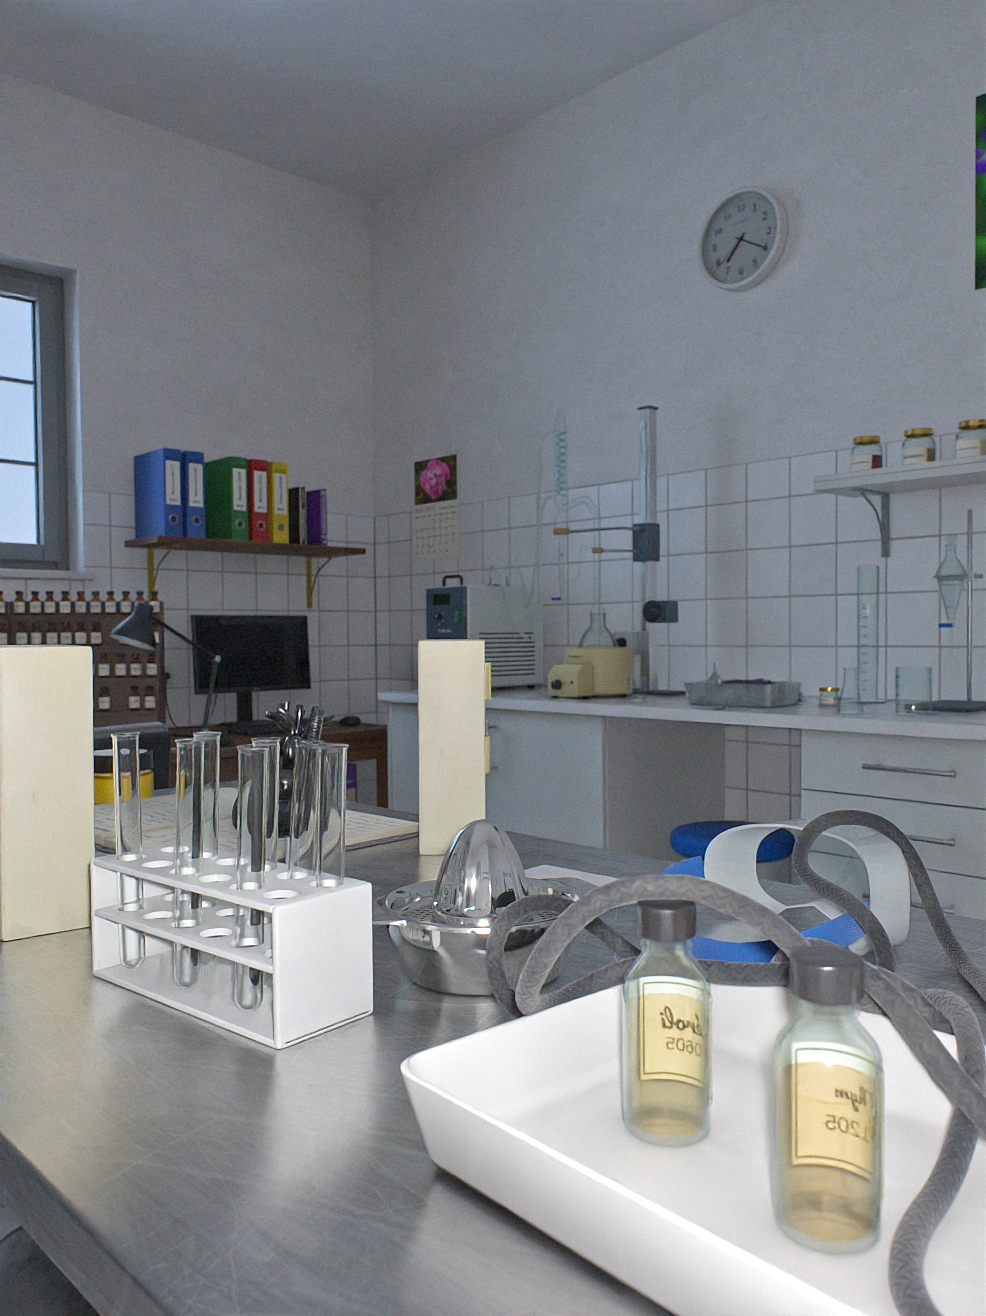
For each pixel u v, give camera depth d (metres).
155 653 3.430
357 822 1.125
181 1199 0.394
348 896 0.571
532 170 3.829
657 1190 0.390
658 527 3.260
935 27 2.752
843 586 2.982
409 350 4.371
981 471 2.485
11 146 3.496
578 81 3.560
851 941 0.636
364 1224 0.377
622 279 3.537
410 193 4.340
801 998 0.357
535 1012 0.477
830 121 2.974
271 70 3.474
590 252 3.637
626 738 2.941
